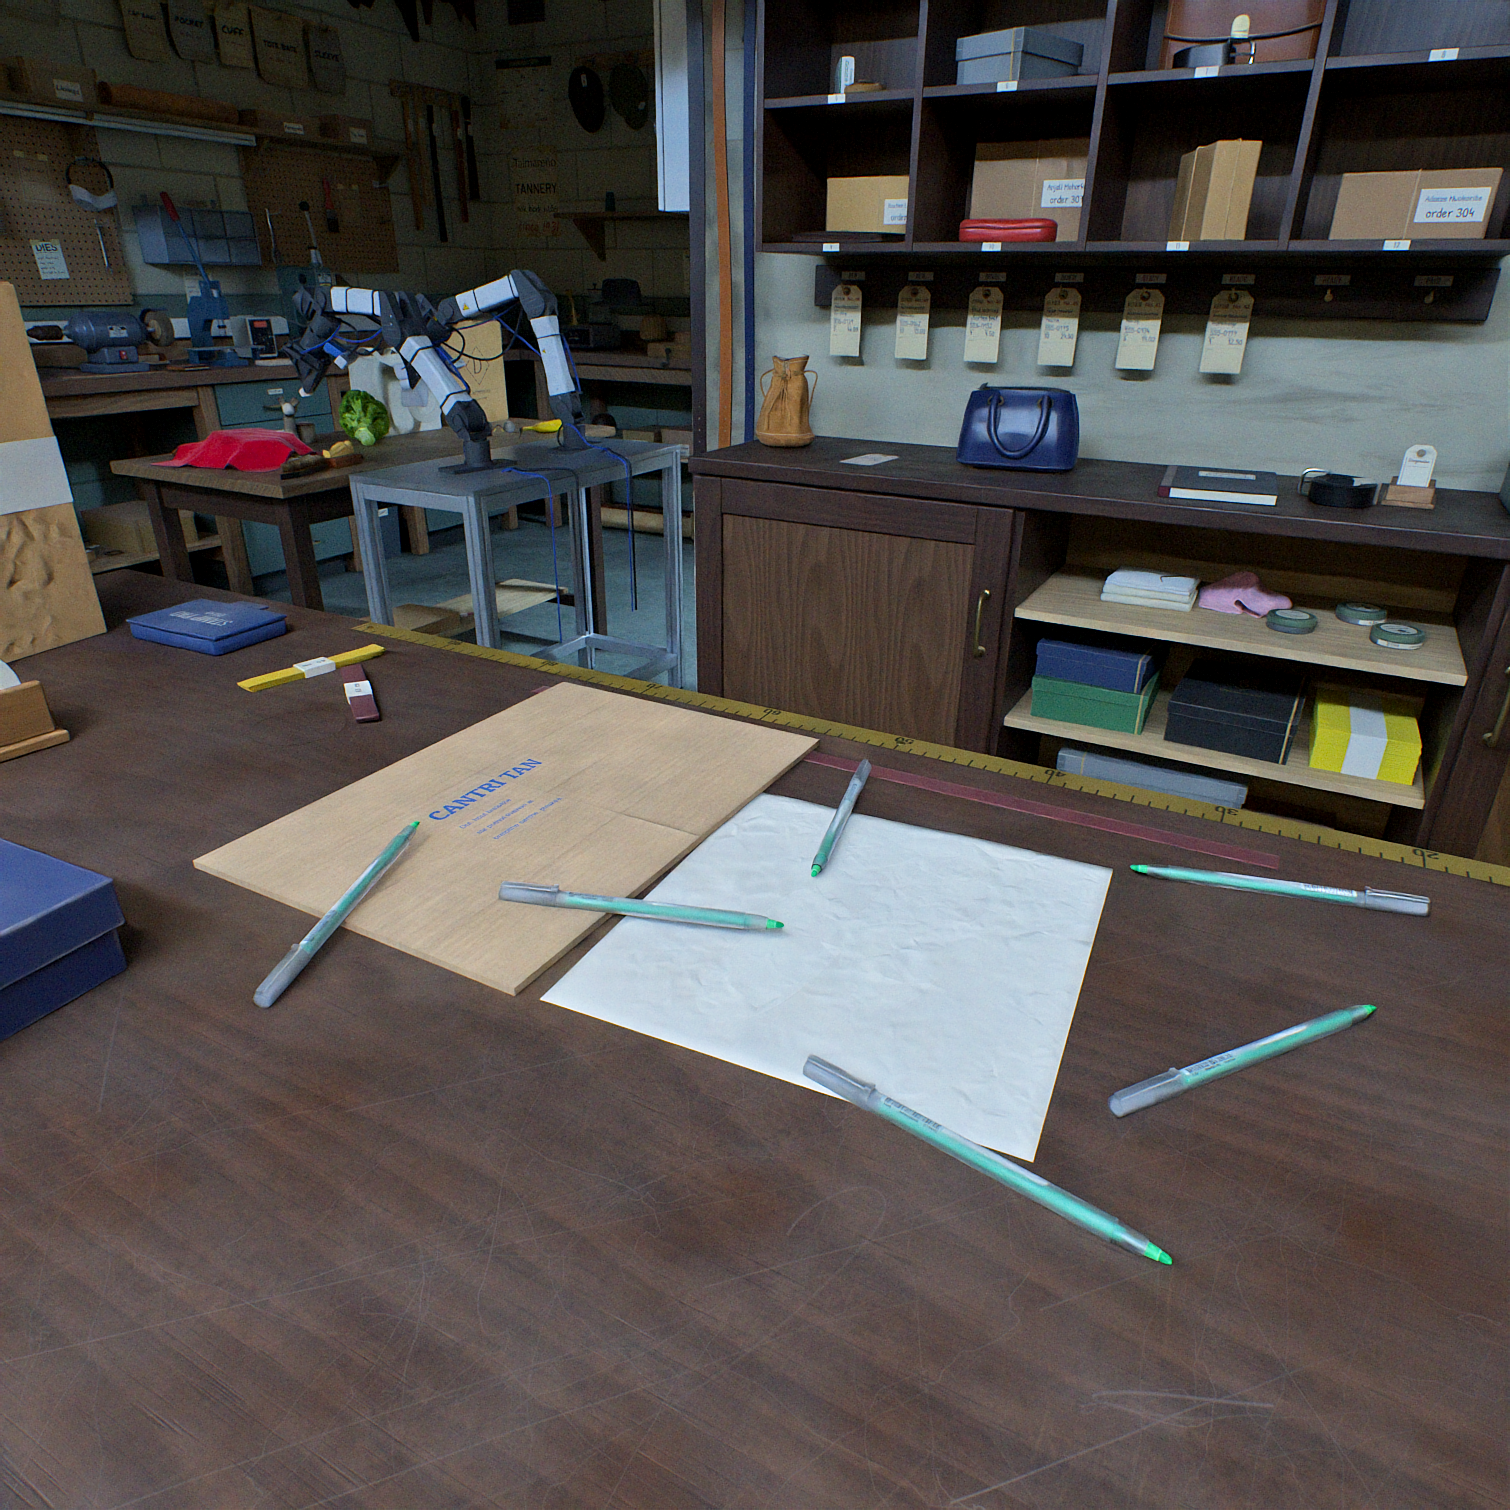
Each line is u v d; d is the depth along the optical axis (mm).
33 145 3609
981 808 589
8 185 3569
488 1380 279
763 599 1949
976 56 1595
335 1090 378
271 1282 305
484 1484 255
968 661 1786
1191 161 1586
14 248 3624
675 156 2229
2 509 764
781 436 1987
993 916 486
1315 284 1662
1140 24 1589
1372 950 466
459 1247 317
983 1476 258
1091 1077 389
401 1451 262
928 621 1803
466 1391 276
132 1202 331
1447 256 1586
